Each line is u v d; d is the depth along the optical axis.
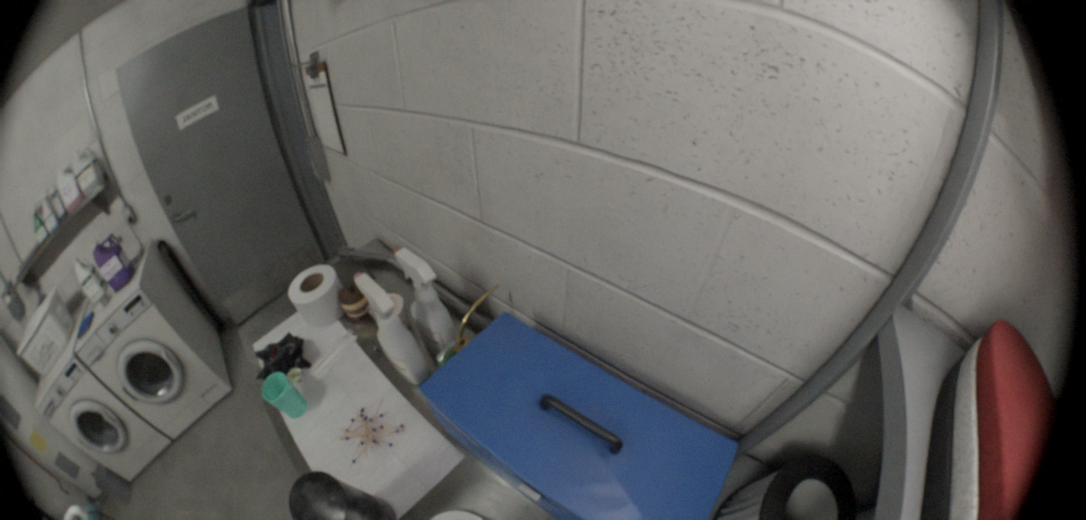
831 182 0.209
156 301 0.921
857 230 0.206
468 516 0.441
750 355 0.369
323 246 2.342
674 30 0.238
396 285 0.907
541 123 0.406
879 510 0.074
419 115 0.564
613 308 0.507
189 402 1.116
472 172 0.554
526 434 0.405
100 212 0.726
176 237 1.339
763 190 0.266
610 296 0.497
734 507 0.334
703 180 0.308
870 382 0.238
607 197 0.405
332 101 0.800
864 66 0.132
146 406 0.825
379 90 0.607
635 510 0.312
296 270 2.155
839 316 0.253
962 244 0.104
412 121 0.589
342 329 0.774
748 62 0.211
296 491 0.305
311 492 0.335
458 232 0.695
